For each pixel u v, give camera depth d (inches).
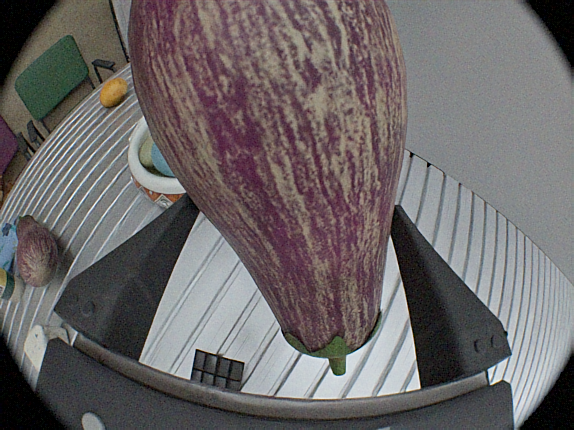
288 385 9.02
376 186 2.59
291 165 2.12
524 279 11.82
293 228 2.67
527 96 7.03
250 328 10.21
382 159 2.40
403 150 2.84
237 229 2.91
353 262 3.24
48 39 18.09
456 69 9.19
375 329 4.28
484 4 4.99
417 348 2.32
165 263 2.82
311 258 3.05
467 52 7.94
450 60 9.00
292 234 2.74
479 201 14.67
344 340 4.03
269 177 2.19
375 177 2.49
